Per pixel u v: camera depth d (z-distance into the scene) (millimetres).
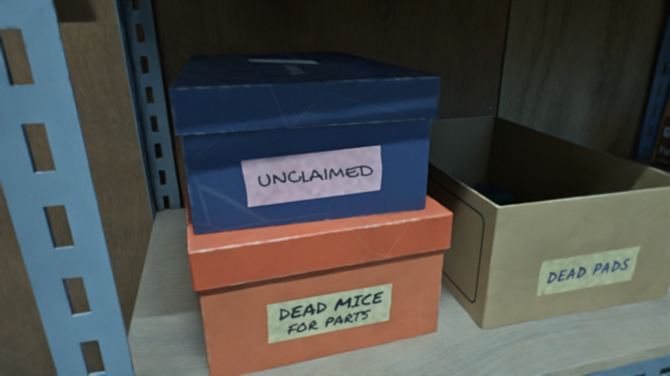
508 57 727
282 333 343
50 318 227
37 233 211
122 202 649
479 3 684
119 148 622
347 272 342
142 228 669
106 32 570
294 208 329
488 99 744
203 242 309
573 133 813
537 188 598
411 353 367
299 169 319
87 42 569
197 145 298
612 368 365
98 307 231
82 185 209
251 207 322
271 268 318
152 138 616
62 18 553
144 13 562
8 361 687
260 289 325
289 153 314
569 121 802
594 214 376
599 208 375
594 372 361
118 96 599
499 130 668
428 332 388
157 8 576
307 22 629
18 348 684
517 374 344
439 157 678
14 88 188
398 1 651
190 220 343
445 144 673
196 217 315
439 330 393
